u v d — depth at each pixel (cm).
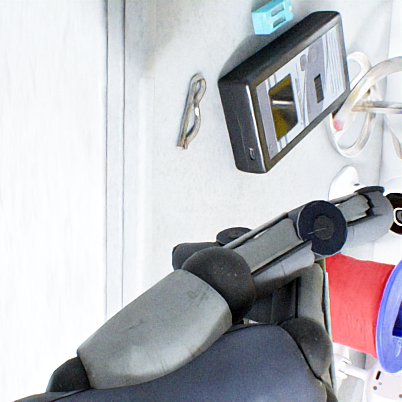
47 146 42.9
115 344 17.0
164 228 43.0
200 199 45.6
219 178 46.9
